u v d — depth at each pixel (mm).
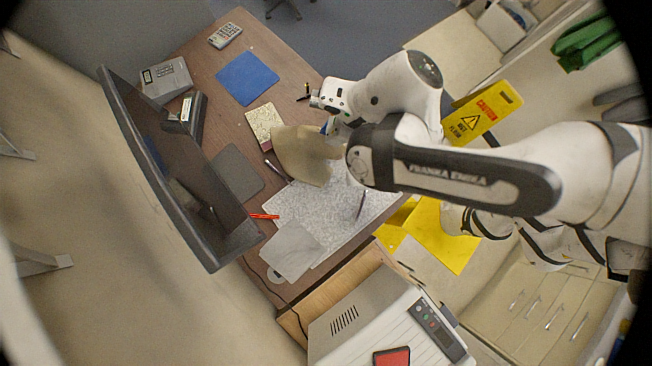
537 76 802
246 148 691
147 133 304
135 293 301
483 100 1015
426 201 683
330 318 592
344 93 338
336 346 446
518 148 138
